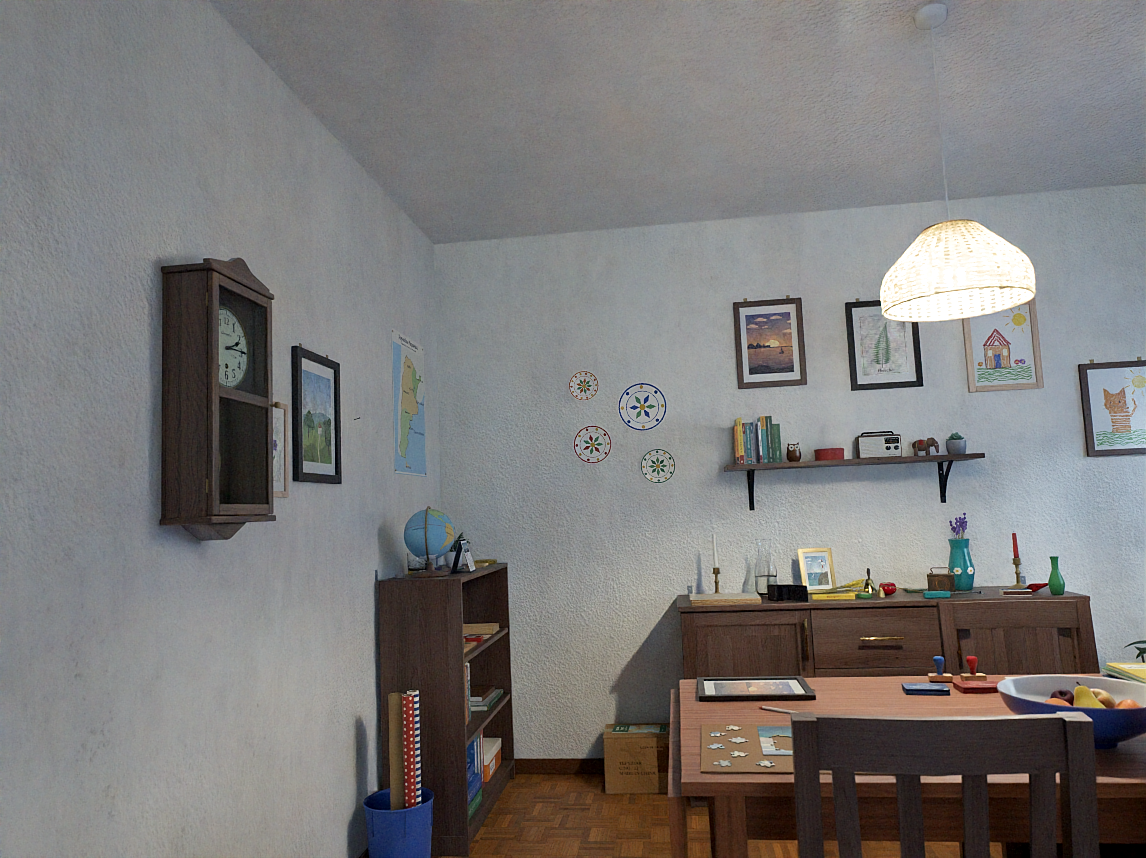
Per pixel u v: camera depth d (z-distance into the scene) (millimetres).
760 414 3863
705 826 3135
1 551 1400
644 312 3980
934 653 3237
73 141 1626
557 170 3316
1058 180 3647
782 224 3928
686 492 3877
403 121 2852
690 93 2741
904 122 3019
